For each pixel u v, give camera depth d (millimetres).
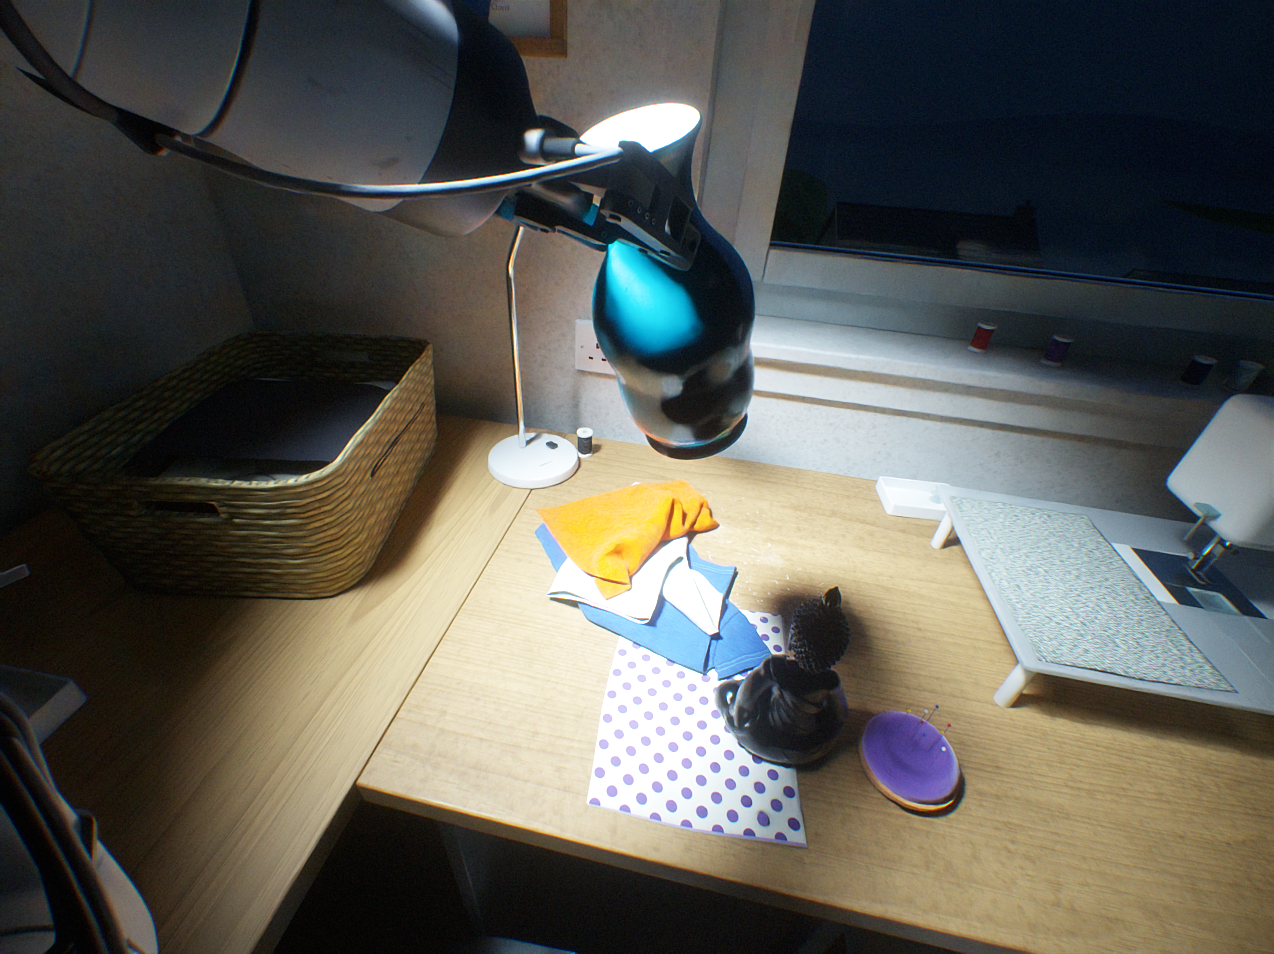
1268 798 470
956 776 442
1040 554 603
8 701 127
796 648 408
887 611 633
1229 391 745
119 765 439
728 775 462
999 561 588
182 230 830
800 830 428
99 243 722
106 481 486
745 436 918
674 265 279
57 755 442
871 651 583
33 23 107
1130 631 513
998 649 595
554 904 981
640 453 895
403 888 987
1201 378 741
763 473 866
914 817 443
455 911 963
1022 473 856
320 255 888
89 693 489
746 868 406
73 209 686
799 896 394
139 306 786
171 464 614
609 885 974
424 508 742
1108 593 556
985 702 538
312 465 628
